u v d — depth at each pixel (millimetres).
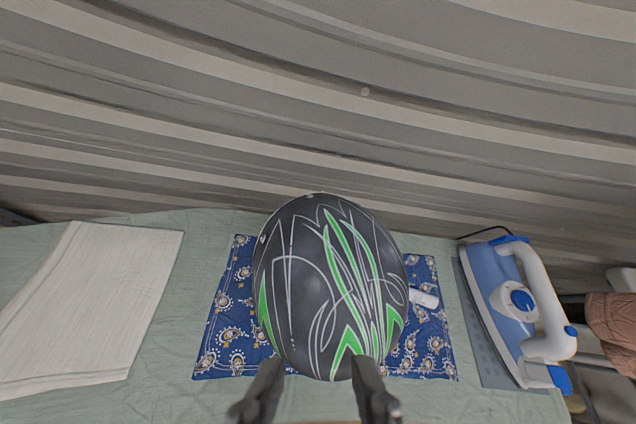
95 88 381
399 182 562
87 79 370
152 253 481
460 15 278
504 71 330
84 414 386
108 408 392
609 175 525
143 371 414
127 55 334
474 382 532
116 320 427
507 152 466
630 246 857
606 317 550
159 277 467
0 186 648
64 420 382
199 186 611
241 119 411
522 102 372
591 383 1435
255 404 100
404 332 537
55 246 459
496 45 304
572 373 1121
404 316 342
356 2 268
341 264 294
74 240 468
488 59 318
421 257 633
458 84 345
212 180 596
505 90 355
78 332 416
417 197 617
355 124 410
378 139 439
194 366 429
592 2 294
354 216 339
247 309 481
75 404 389
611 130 423
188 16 289
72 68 356
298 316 289
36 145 533
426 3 268
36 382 388
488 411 516
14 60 359
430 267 626
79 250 463
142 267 467
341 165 523
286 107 385
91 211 783
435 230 806
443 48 305
